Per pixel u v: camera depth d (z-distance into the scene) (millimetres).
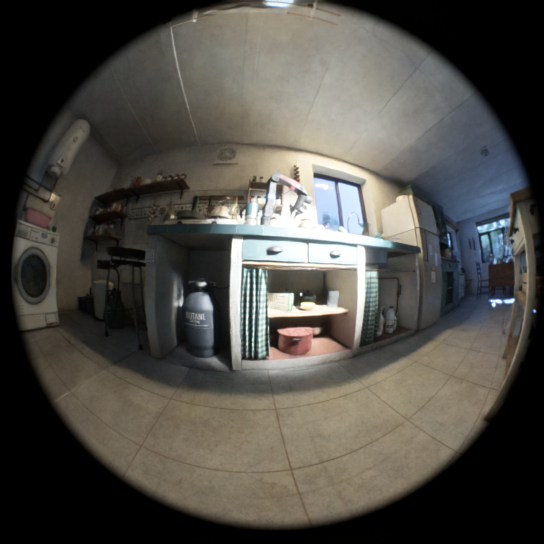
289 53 395
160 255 854
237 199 1474
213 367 802
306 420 405
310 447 255
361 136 1284
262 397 571
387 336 1061
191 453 167
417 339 940
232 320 843
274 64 525
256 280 940
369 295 1015
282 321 1478
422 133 815
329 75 582
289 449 254
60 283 496
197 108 928
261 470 156
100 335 624
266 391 622
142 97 472
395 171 1734
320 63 467
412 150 1169
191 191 1451
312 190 1673
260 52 383
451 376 299
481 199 1032
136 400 295
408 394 378
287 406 506
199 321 902
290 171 1658
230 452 220
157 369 603
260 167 1609
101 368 329
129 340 793
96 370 285
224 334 1382
